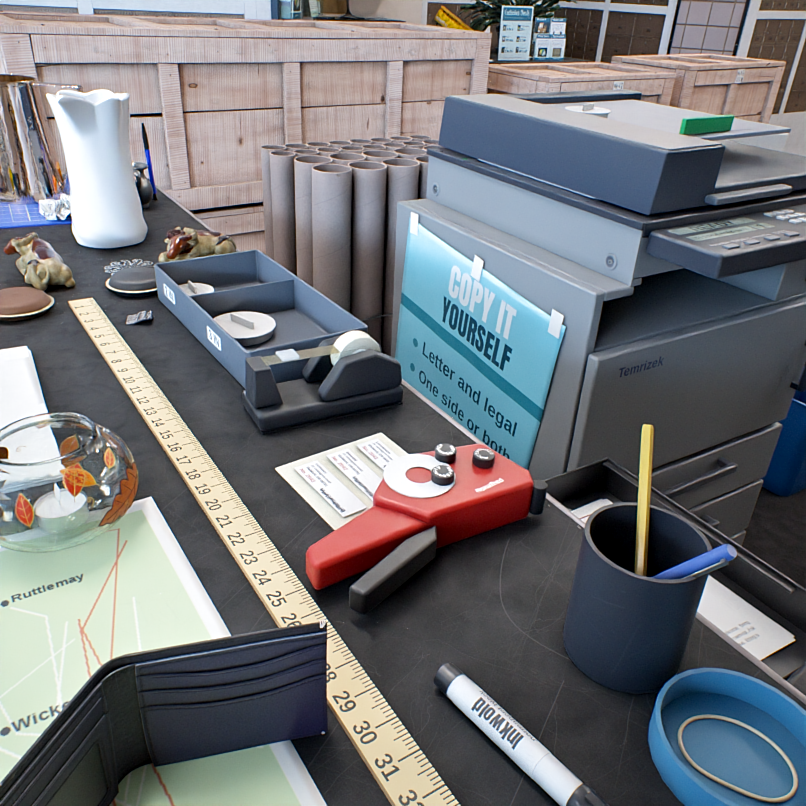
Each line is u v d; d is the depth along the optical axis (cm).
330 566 53.8
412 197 158.0
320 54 260.6
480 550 60.3
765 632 81.6
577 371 113.7
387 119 287.2
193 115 246.3
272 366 80.8
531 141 124.3
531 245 125.5
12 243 104.2
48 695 46.7
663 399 123.7
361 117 282.1
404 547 55.6
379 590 52.6
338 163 156.9
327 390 75.0
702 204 111.9
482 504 60.1
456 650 51.2
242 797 41.5
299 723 44.1
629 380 116.3
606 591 46.1
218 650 39.9
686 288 136.9
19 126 132.3
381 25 323.8
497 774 43.4
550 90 317.7
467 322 134.6
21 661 48.8
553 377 118.7
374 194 152.5
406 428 76.2
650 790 43.1
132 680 39.4
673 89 379.5
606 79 331.6
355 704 46.4
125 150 115.8
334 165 152.7
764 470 155.3
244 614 53.1
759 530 212.5
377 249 158.8
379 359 76.2
